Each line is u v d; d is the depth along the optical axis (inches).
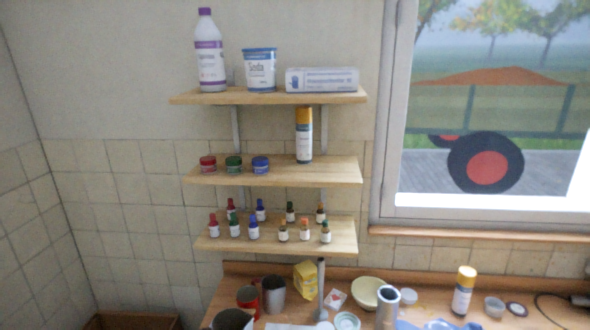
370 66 41.86
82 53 45.87
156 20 42.89
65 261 57.81
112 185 53.98
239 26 41.92
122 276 61.92
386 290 44.32
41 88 48.76
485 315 47.10
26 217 50.14
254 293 47.03
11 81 47.49
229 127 47.51
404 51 41.76
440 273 51.84
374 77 42.33
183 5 41.75
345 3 39.41
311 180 38.04
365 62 41.75
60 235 56.62
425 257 51.99
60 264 56.73
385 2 39.80
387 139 46.53
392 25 40.69
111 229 57.72
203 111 47.04
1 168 46.16
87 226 58.12
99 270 62.05
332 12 39.96
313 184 37.89
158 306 63.93
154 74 45.78
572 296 47.25
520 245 49.12
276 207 51.76
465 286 44.75
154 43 44.09
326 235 42.30
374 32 40.26
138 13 42.82
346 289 52.85
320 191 49.70
